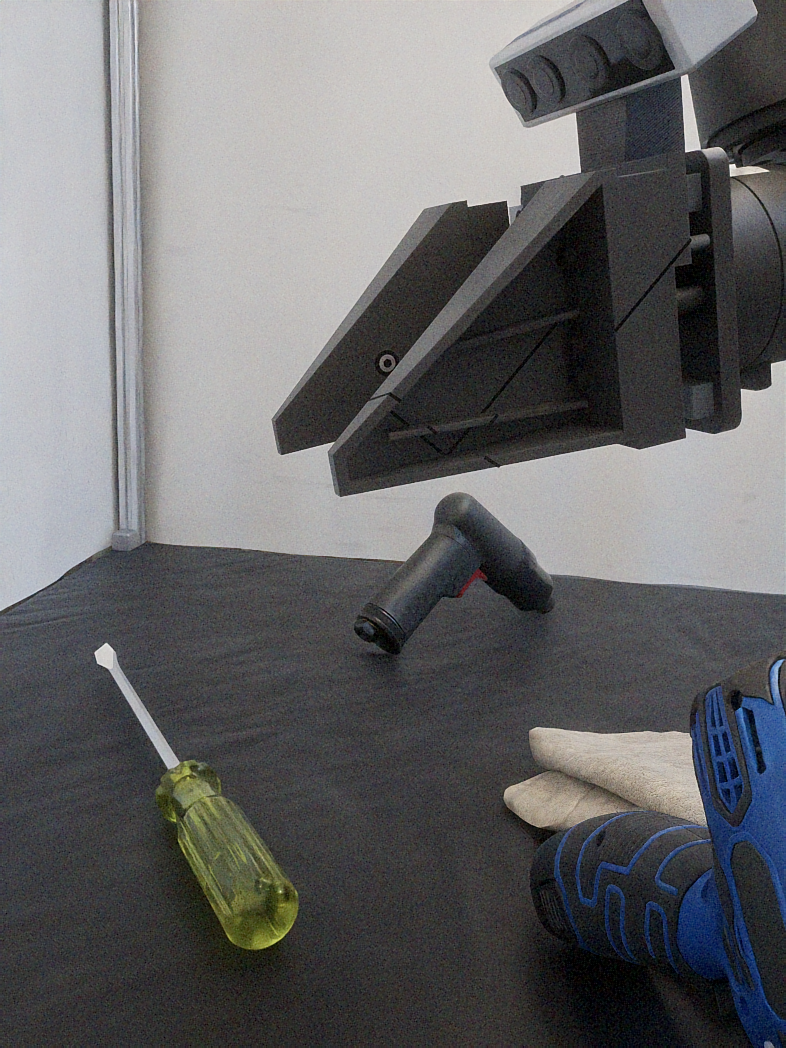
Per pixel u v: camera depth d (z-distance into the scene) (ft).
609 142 0.898
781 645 2.452
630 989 1.187
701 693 0.870
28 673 2.057
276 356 2.969
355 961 1.214
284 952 1.225
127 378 2.984
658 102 0.874
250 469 3.070
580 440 0.779
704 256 0.798
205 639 2.306
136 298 2.922
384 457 0.793
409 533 3.048
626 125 0.869
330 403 0.984
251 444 3.050
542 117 0.986
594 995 1.174
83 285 2.775
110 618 2.420
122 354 2.955
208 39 2.784
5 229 2.312
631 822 1.095
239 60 2.793
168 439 3.067
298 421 0.977
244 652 2.234
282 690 2.031
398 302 0.984
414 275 0.983
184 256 2.929
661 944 0.979
